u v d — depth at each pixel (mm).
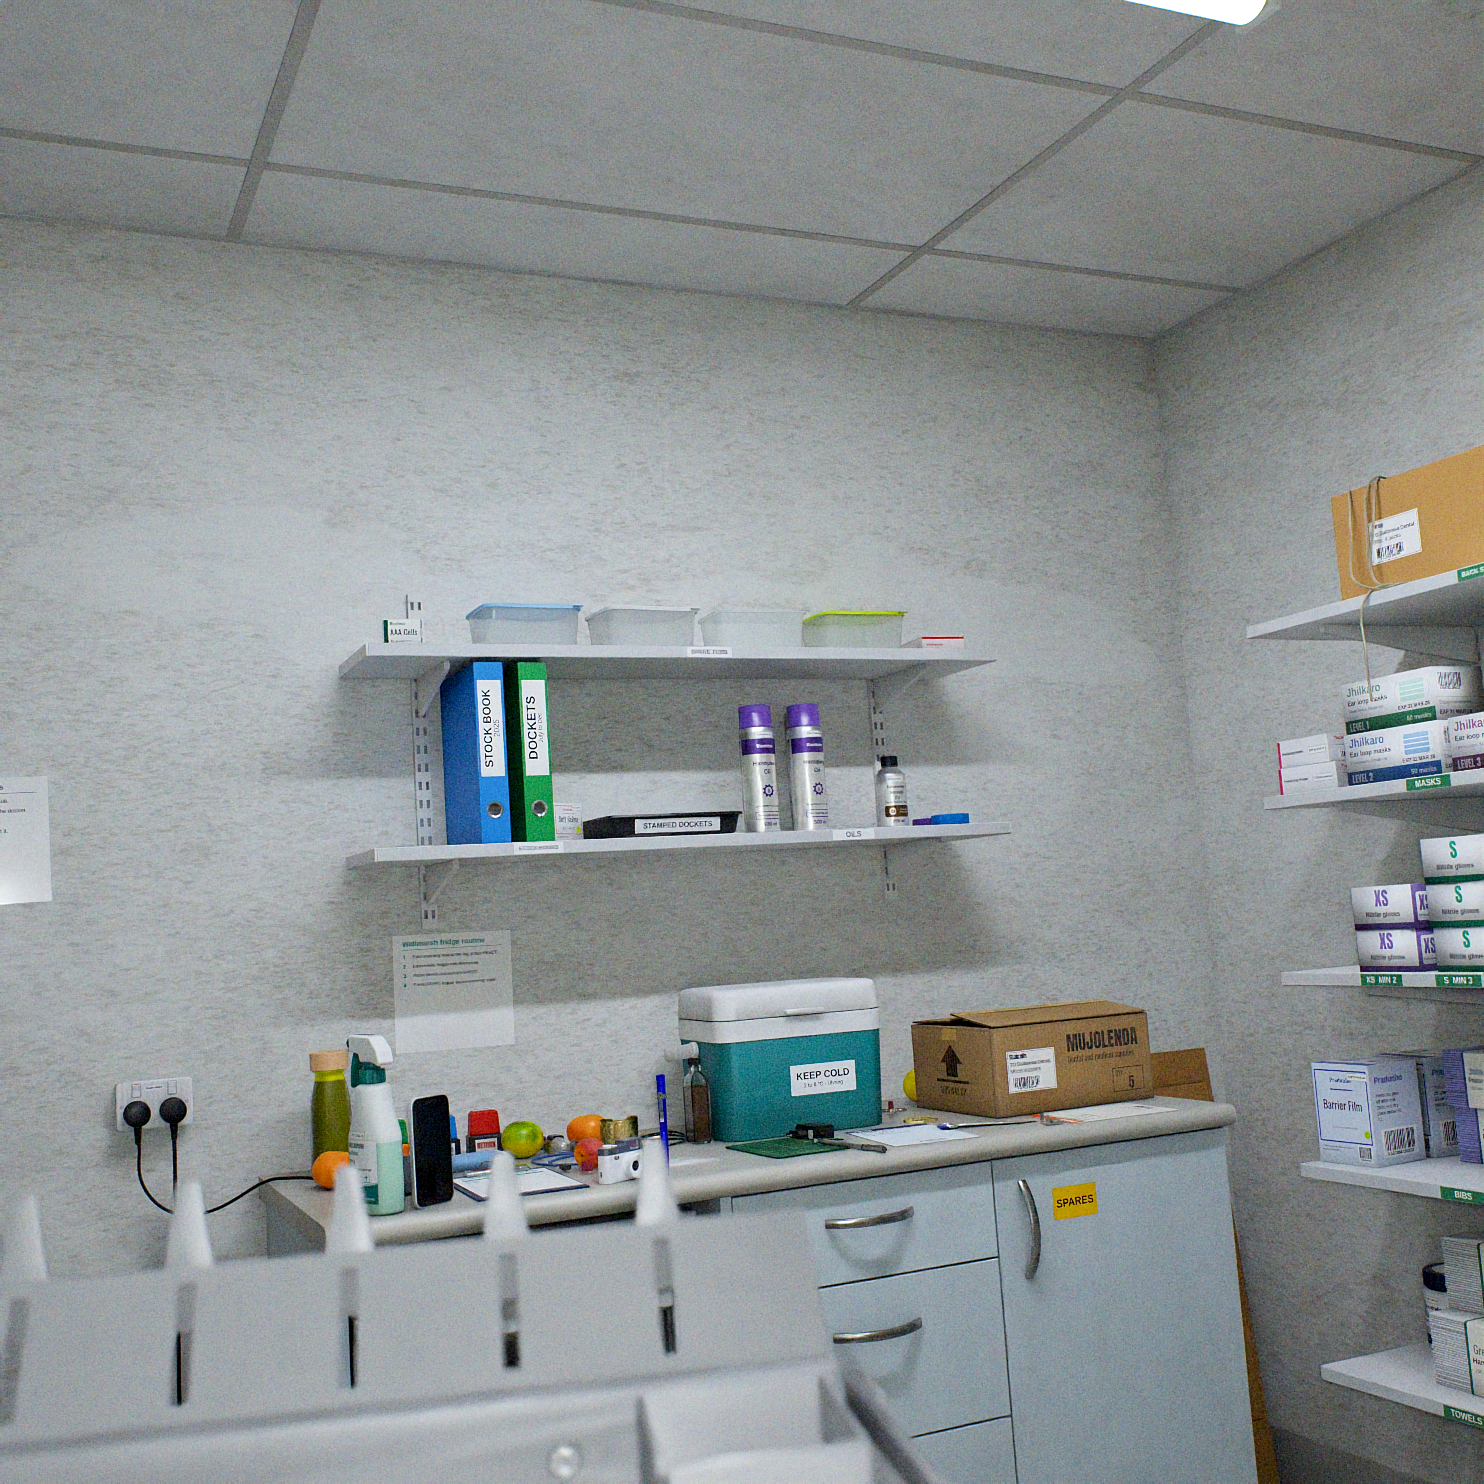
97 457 2711
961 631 3373
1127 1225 2669
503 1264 852
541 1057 2894
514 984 2891
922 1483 648
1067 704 3460
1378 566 2655
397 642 2717
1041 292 3342
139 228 2771
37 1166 2542
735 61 2364
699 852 3011
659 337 3170
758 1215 869
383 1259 836
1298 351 3274
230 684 2754
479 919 2879
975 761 3347
